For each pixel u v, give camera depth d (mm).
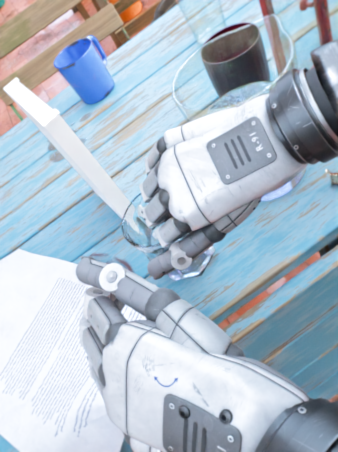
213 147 279
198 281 448
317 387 605
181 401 183
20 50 3326
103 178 441
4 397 471
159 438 196
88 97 760
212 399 176
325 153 255
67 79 735
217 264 449
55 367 464
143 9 2732
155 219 326
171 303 214
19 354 498
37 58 1089
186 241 314
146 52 801
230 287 426
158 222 339
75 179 659
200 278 449
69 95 840
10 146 825
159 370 191
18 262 578
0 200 723
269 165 268
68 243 577
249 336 425
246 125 272
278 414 167
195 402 180
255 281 418
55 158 722
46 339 493
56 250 580
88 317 243
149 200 341
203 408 177
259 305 427
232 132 276
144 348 198
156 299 217
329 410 159
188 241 313
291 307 426
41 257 584
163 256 320
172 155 291
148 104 692
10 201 707
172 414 186
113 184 453
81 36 1087
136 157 624
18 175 745
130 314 461
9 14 4071
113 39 2402
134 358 198
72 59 772
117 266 234
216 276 441
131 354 199
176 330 201
